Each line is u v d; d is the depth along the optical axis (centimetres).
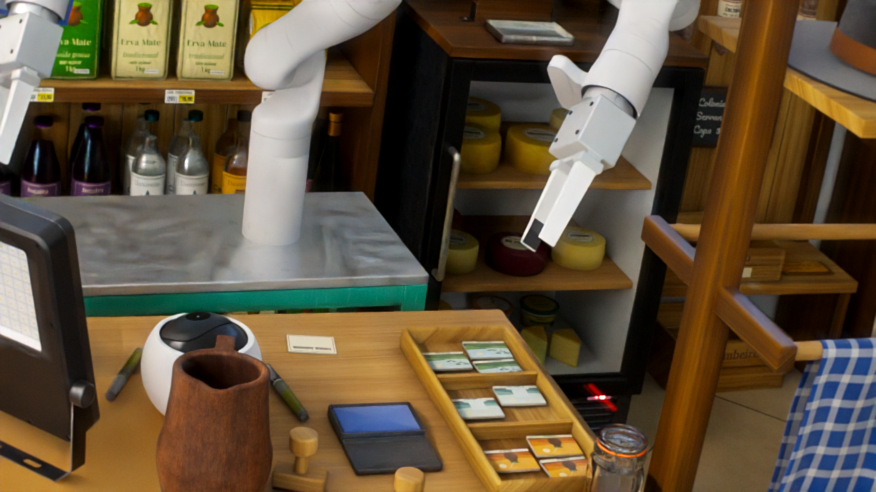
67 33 310.1
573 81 174.0
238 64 337.2
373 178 340.5
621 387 360.5
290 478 174.8
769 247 399.7
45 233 154.9
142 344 204.3
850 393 177.3
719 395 404.7
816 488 182.7
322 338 212.2
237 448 162.3
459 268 349.0
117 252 223.9
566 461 186.9
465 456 188.2
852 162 415.2
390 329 218.0
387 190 356.7
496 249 352.7
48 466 173.1
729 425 389.8
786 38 173.0
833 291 400.9
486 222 381.3
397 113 349.2
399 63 347.6
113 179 359.1
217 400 159.1
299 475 174.9
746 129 176.4
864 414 179.9
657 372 407.2
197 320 182.9
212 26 319.8
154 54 318.3
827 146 414.5
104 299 214.3
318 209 248.9
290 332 213.2
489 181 336.3
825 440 179.8
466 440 187.7
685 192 410.8
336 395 198.4
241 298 221.7
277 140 226.8
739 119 177.8
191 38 319.5
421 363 204.2
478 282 347.4
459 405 196.7
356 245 237.4
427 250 330.1
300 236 237.9
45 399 167.7
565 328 391.6
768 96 175.4
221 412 160.1
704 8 389.7
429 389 201.1
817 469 181.6
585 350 381.3
